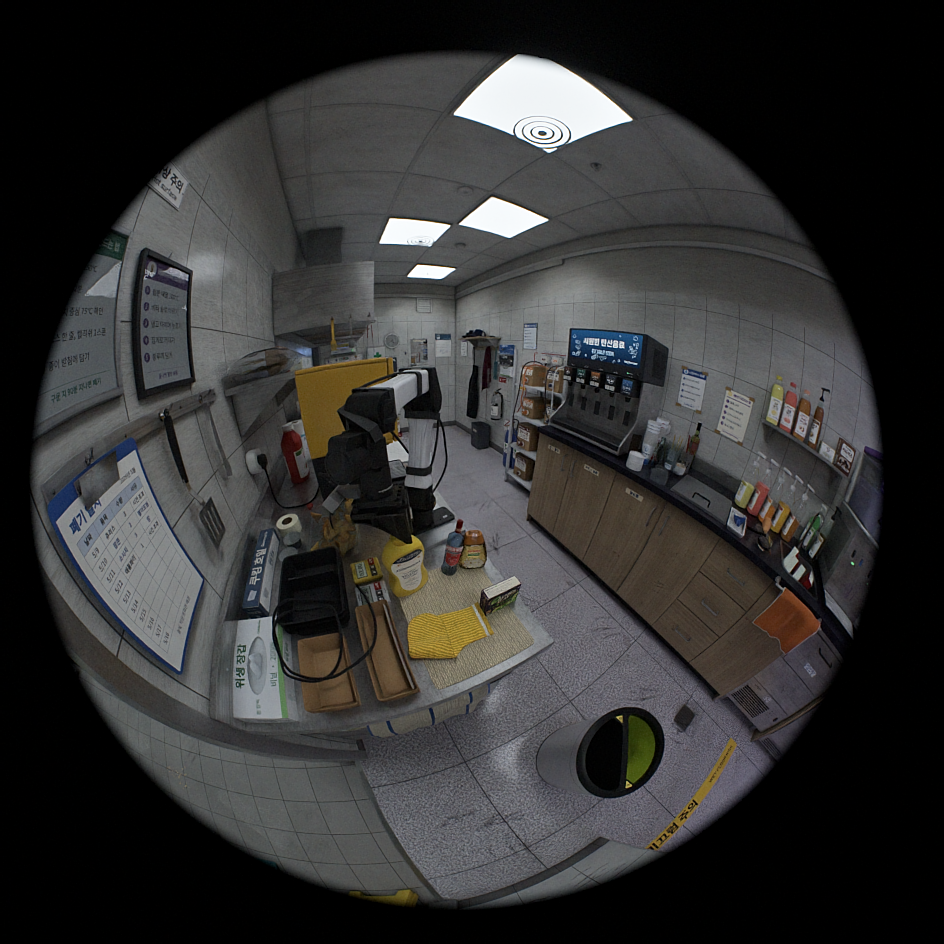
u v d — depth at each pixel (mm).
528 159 474
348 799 333
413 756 611
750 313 441
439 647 394
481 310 3043
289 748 244
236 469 569
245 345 627
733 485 879
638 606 1123
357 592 509
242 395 569
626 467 1146
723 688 415
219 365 452
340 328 1402
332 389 666
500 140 349
